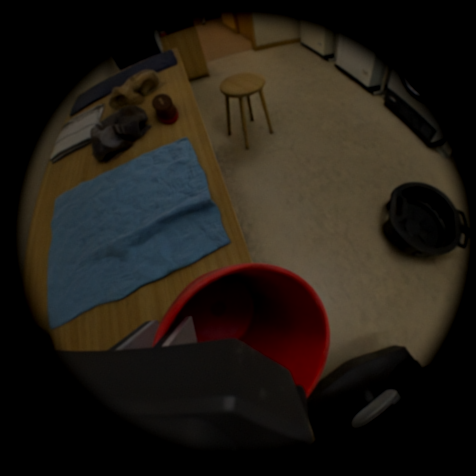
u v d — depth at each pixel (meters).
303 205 1.283
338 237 1.159
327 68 1.951
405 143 1.372
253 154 1.538
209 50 2.617
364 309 0.977
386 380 0.698
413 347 0.855
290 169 1.421
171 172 0.466
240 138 1.639
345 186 1.294
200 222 0.393
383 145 1.392
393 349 0.765
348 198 1.254
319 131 1.540
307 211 1.261
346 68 1.764
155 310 0.338
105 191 0.482
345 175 1.330
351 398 0.697
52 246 0.438
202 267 0.358
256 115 1.739
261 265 0.111
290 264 1.138
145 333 0.102
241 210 1.341
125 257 0.380
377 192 1.239
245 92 1.190
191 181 0.442
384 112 1.542
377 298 0.987
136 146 0.542
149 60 0.827
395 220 0.983
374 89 1.632
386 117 1.514
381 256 1.072
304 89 1.818
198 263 0.362
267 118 1.482
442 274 0.965
